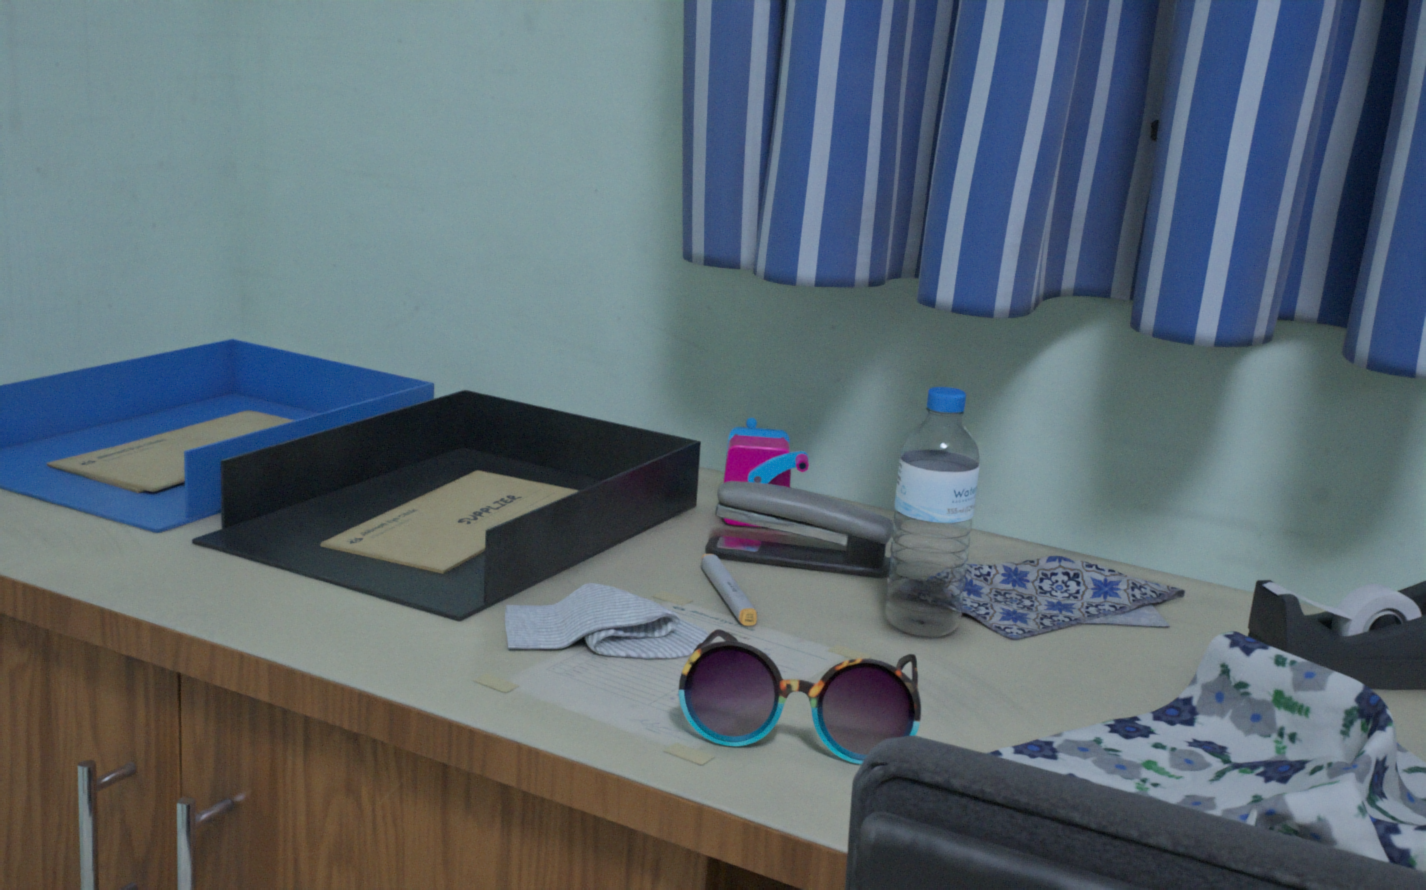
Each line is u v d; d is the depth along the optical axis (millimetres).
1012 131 1149
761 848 907
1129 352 1329
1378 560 1271
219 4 1701
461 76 1594
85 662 1196
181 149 1693
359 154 1677
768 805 925
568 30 1524
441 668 1073
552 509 1226
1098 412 1352
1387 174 1081
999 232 1168
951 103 1181
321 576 1206
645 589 1232
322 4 1659
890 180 1269
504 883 1041
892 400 1441
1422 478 1244
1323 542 1288
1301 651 1124
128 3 1604
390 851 1085
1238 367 1290
